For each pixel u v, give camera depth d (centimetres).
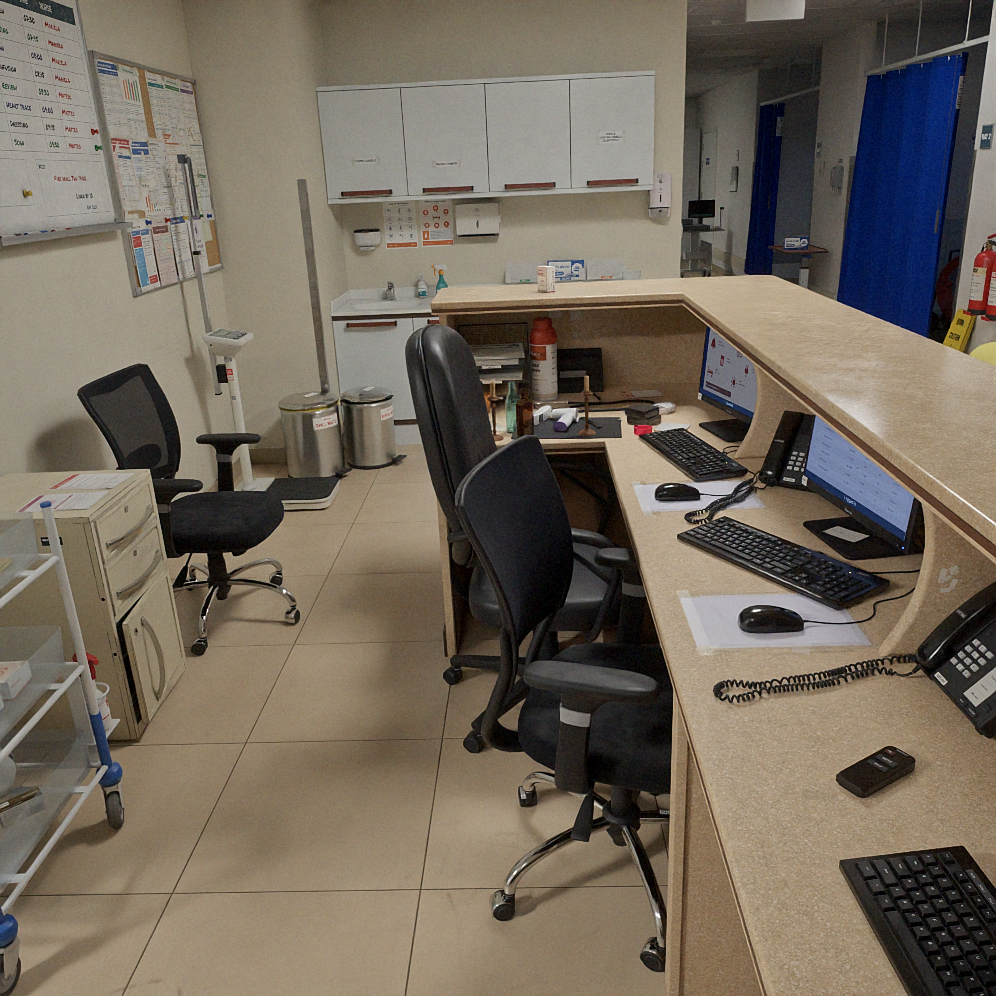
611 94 510.9
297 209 486.3
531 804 237.3
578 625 244.3
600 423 299.6
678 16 527.2
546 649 272.9
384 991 184.5
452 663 291.4
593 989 182.9
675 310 342.2
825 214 884.8
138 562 275.2
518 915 202.0
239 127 472.5
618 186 528.2
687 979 178.3
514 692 266.2
